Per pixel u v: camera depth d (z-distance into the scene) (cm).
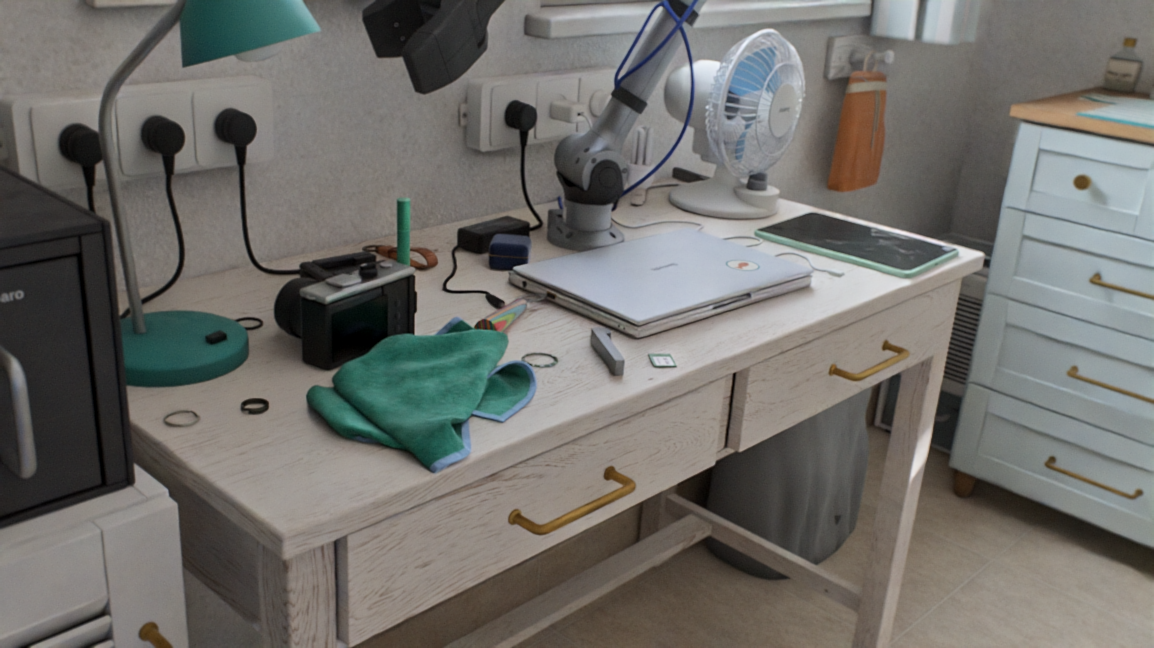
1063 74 253.5
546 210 168.3
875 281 146.5
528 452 100.7
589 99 168.0
